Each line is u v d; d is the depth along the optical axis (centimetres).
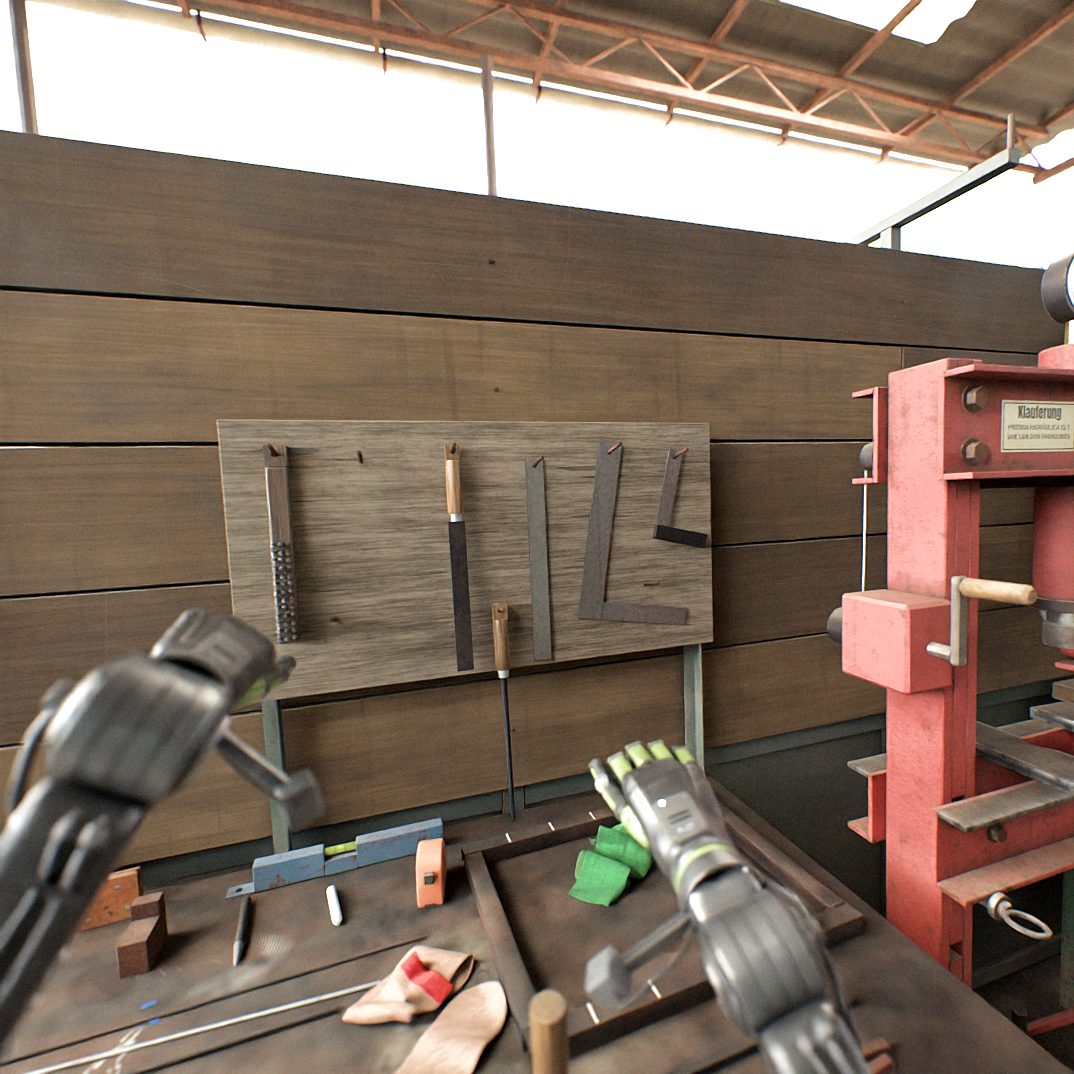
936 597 75.4
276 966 65.2
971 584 65.5
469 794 94.5
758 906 37.4
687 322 102.1
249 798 83.7
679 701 106.4
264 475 76.6
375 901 75.4
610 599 94.2
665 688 105.3
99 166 73.4
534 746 97.6
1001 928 144.1
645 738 104.5
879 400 80.5
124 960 64.2
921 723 78.7
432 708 91.6
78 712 26.4
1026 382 75.6
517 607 89.2
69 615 75.3
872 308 115.3
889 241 118.2
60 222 72.5
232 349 79.5
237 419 80.2
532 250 92.3
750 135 456.6
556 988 61.0
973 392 71.1
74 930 26.8
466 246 88.9
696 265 102.0
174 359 77.4
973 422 72.9
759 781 117.0
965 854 77.1
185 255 77.1
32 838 25.7
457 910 73.2
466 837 89.0
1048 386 77.0
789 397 110.1
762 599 111.0
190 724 28.6
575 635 92.6
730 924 36.7
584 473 91.4
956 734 76.7
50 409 73.3
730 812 89.0
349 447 79.8
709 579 100.1
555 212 93.1
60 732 26.5
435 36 310.9
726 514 107.2
